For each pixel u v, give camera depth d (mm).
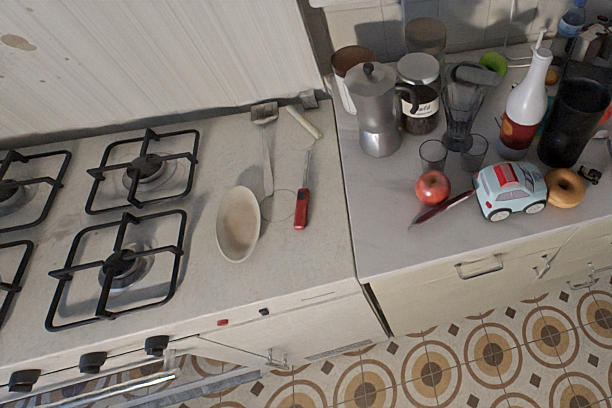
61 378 711
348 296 795
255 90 916
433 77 721
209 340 779
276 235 766
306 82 939
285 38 824
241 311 698
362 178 777
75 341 633
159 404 1094
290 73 903
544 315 1449
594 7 1068
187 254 734
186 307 673
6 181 791
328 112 986
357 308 885
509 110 707
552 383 1309
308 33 808
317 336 1007
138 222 766
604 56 1069
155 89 838
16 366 617
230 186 834
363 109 693
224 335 771
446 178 707
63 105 809
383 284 748
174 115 972
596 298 1498
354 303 843
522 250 826
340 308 845
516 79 991
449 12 946
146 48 757
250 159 882
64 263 713
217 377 1081
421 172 792
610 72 968
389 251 681
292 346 1022
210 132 928
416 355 1346
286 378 1286
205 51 797
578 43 999
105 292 646
